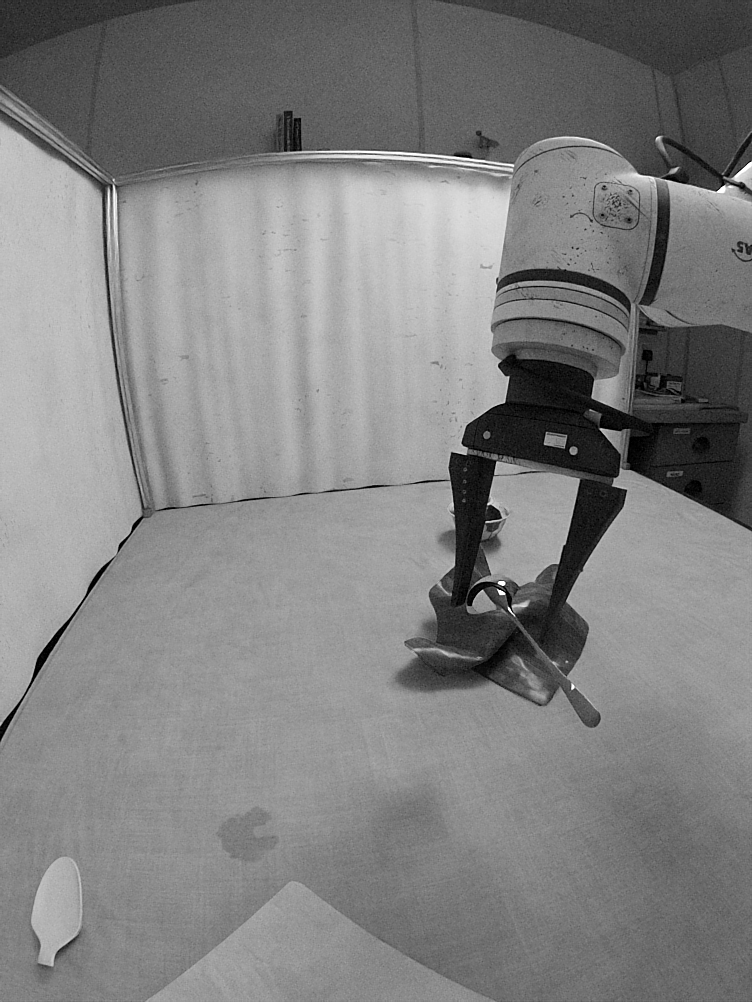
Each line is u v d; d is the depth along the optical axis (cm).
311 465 102.4
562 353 26.3
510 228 26.8
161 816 30.2
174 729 39.8
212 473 97.7
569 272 23.8
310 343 91.9
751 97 87.7
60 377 59.9
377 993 17.8
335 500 99.7
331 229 83.3
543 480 108.3
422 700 44.2
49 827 26.5
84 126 97.2
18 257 43.1
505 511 77.3
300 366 93.8
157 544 80.9
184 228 76.8
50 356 56.5
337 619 58.3
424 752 37.9
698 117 119.9
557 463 27.6
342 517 90.5
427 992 17.7
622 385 110.8
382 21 101.4
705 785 29.4
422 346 97.0
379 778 35.3
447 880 26.0
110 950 17.9
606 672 45.5
